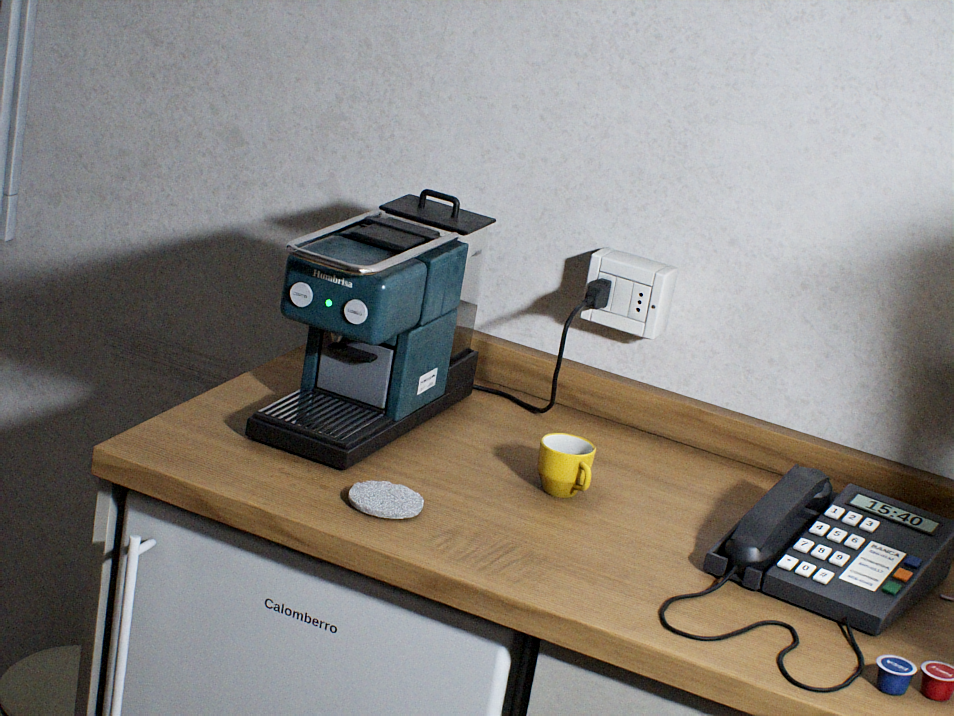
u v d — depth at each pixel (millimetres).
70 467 3148
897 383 2590
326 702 2399
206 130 2913
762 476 2639
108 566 2486
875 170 2539
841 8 2510
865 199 2553
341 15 2786
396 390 2533
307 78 2829
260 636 2415
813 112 2554
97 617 2498
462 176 2768
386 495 2392
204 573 2427
